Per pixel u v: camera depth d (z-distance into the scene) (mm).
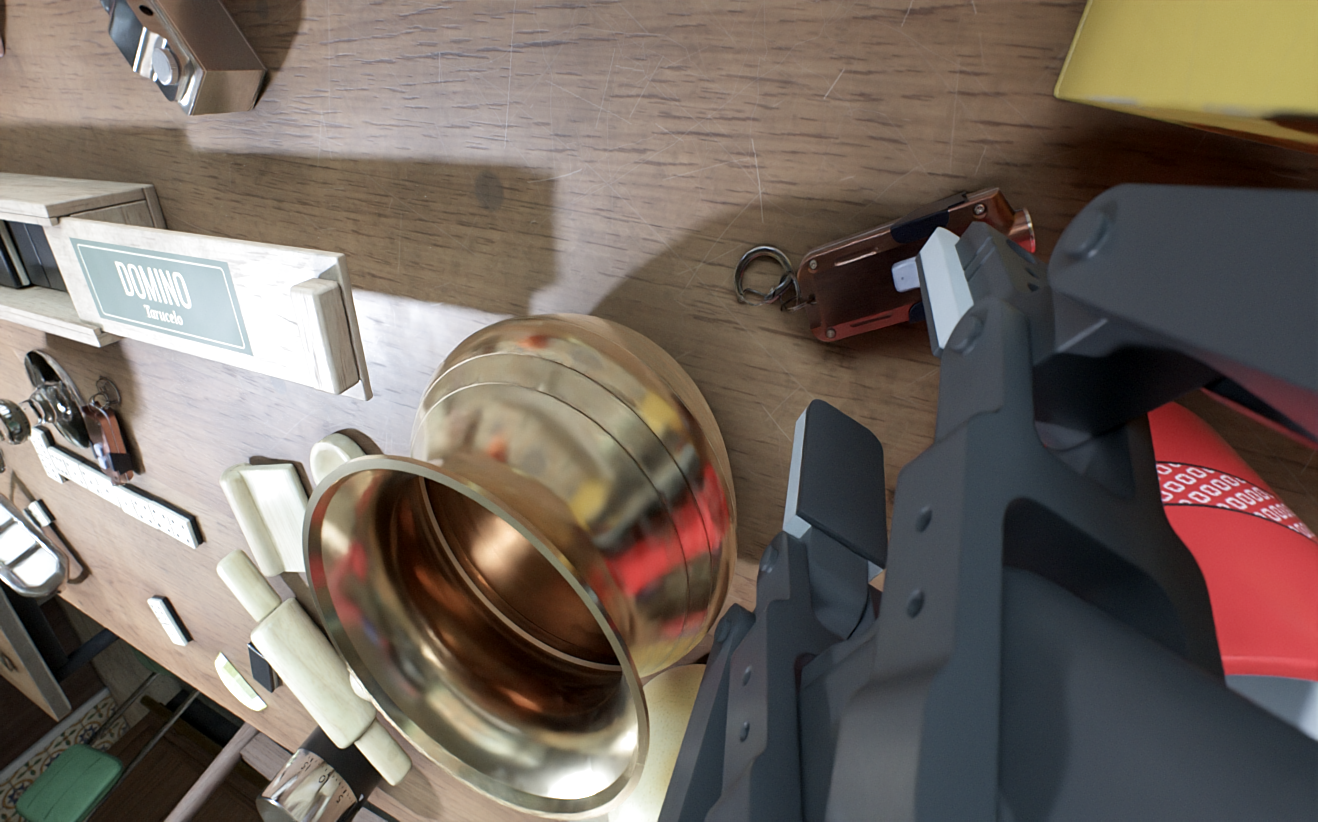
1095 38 118
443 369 170
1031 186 148
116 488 437
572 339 154
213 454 368
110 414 391
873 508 124
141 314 252
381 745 396
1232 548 101
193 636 519
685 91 172
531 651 208
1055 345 67
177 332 246
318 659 381
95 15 255
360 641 165
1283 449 147
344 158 231
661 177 185
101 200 264
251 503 344
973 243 100
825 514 116
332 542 150
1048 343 68
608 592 133
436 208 223
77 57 271
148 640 580
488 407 150
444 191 219
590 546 134
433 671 174
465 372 161
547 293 219
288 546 354
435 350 253
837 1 148
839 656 77
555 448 142
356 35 207
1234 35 71
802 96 160
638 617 145
